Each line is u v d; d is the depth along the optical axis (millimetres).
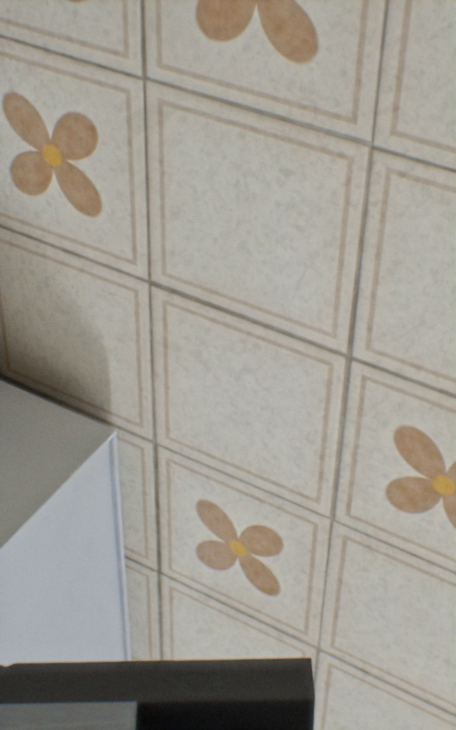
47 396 939
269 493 864
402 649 884
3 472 821
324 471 820
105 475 874
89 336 870
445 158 632
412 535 809
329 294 728
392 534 819
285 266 734
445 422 737
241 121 689
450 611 833
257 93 672
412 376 730
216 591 968
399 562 832
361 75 631
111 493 893
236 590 953
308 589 903
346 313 729
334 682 953
